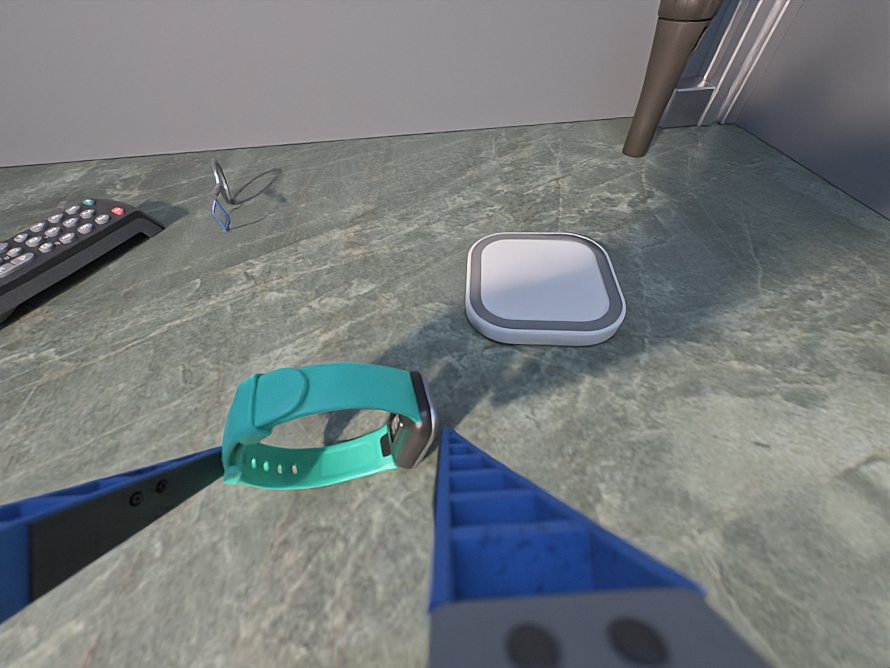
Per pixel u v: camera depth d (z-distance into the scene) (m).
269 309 0.216
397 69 0.334
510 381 0.174
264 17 0.298
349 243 0.257
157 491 0.092
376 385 0.110
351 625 0.117
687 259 0.227
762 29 0.304
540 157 0.331
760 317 0.193
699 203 0.268
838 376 0.167
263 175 0.336
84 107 0.341
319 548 0.132
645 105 0.290
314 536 0.134
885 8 0.235
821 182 0.279
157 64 0.318
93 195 0.327
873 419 0.153
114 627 0.120
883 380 0.165
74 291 0.237
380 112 0.362
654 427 0.155
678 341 0.185
